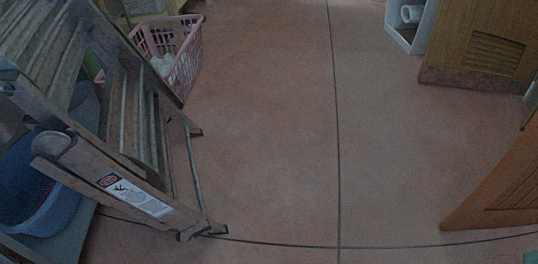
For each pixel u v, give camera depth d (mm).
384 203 884
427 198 877
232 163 1021
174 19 1264
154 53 1408
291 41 1493
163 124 919
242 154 1044
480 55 1048
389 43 1467
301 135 1084
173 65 991
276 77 1304
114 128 583
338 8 1747
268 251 814
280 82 1280
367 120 1114
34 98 312
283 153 1037
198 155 1051
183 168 1017
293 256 799
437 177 924
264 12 1734
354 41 1479
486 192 574
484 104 1146
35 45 400
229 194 943
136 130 678
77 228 743
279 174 983
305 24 1609
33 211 770
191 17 1252
